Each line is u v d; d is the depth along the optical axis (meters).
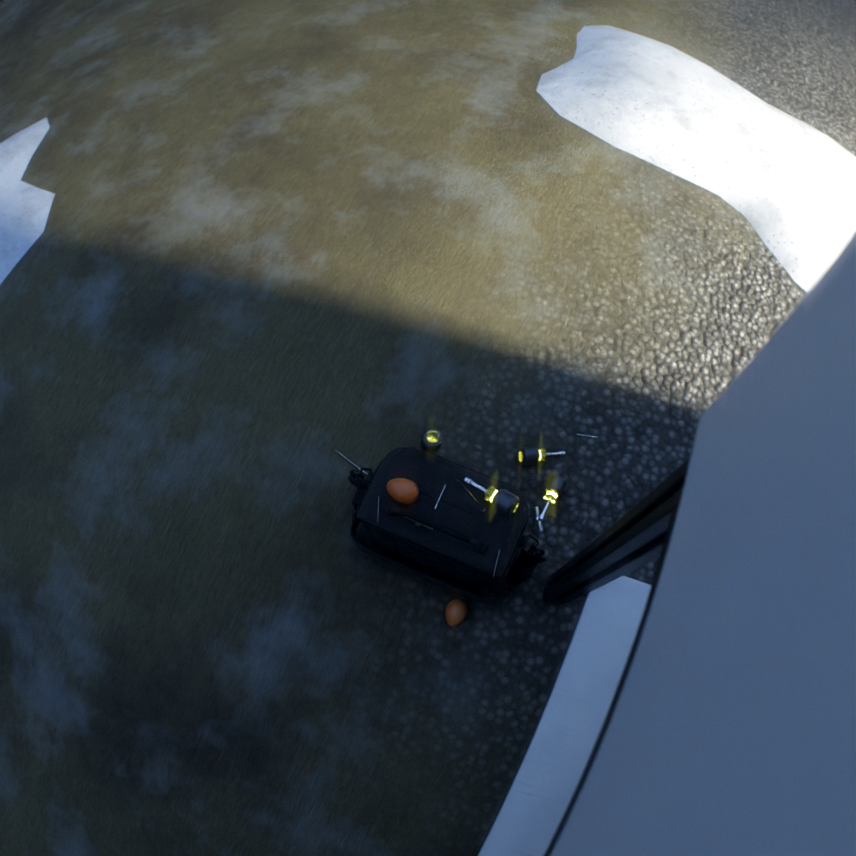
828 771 0.125
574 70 1.875
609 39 1.951
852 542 0.174
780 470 0.266
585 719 0.878
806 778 0.134
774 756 0.161
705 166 1.650
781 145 1.651
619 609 0.952
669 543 0.440
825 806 0.116
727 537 0.309
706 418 0.439
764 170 1.605
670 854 0.188
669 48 1.948
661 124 1.684
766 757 0.166
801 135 1.677
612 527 0.748
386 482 1.067
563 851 0.311
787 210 1.558
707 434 0.422
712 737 0.217
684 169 1.673
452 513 1.043
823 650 0.165
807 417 0.252
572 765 0.845
